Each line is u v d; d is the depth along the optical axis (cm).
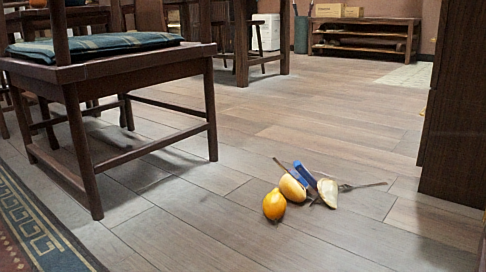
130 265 67.6
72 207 89.6
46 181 104.8
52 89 77.5
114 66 77.2
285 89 216.8
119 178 105.8
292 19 409.6
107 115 175.8
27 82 91.5
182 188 98.7
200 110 112.8
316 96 196.7
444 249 67.1
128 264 67.9
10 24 122.6
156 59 86.3
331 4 340.1
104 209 88.5
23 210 87.1
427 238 71.0
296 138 133.6
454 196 83.0
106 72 75.9
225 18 406.3
